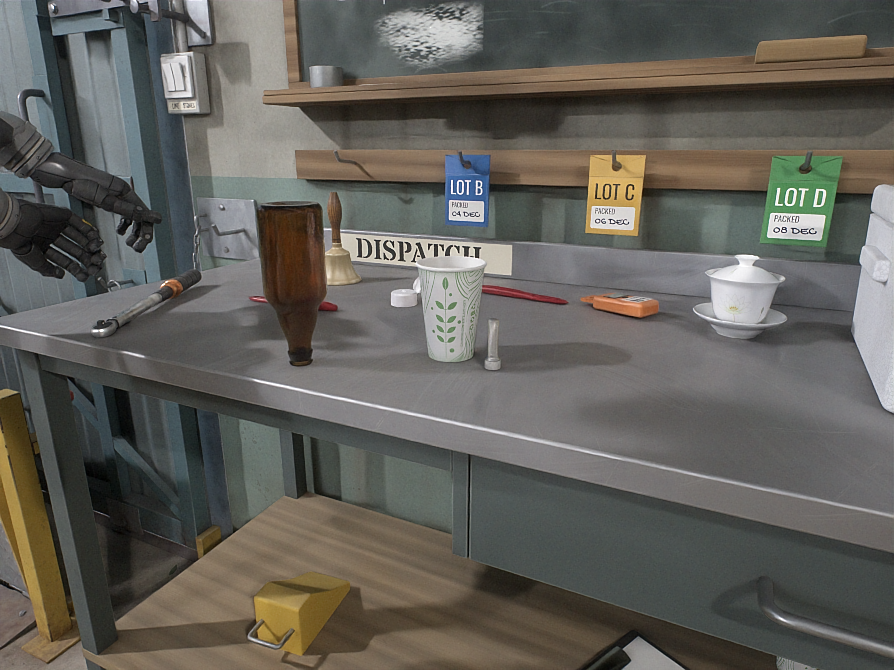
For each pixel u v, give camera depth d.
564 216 1.061
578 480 0.527
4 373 1.974
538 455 0.501
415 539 1.308
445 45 1.053
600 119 0.993
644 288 1.004
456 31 1.037
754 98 0.891
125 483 1.748
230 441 1.617
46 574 1.360
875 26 0.792
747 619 0.492
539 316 0.860
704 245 0.973
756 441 0.494
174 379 0.684
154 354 0.703
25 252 0.750
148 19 1.361
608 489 0.516
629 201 0.951
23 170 0.729
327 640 1.040
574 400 0.574
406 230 1.209
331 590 1.087
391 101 1.093
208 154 1.387
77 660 1.352
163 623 1.077
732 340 0.752
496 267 1.111
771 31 0.843
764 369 0.654
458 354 0.673
